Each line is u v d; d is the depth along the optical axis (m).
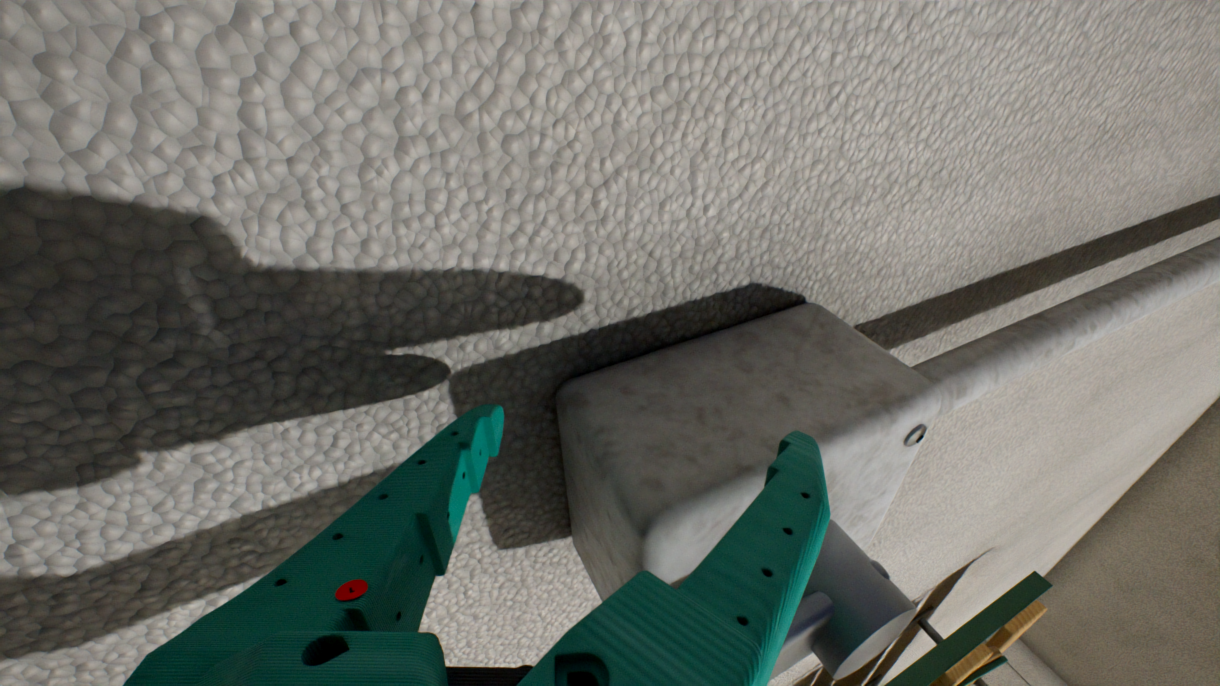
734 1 0.113
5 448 0.096
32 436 0.097
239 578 0.137
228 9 0.078
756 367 0.153
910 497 0.378
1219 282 0.448
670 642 0.057
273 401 0.115
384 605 0.078
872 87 0.145
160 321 0.096
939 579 0.617
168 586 0.129
